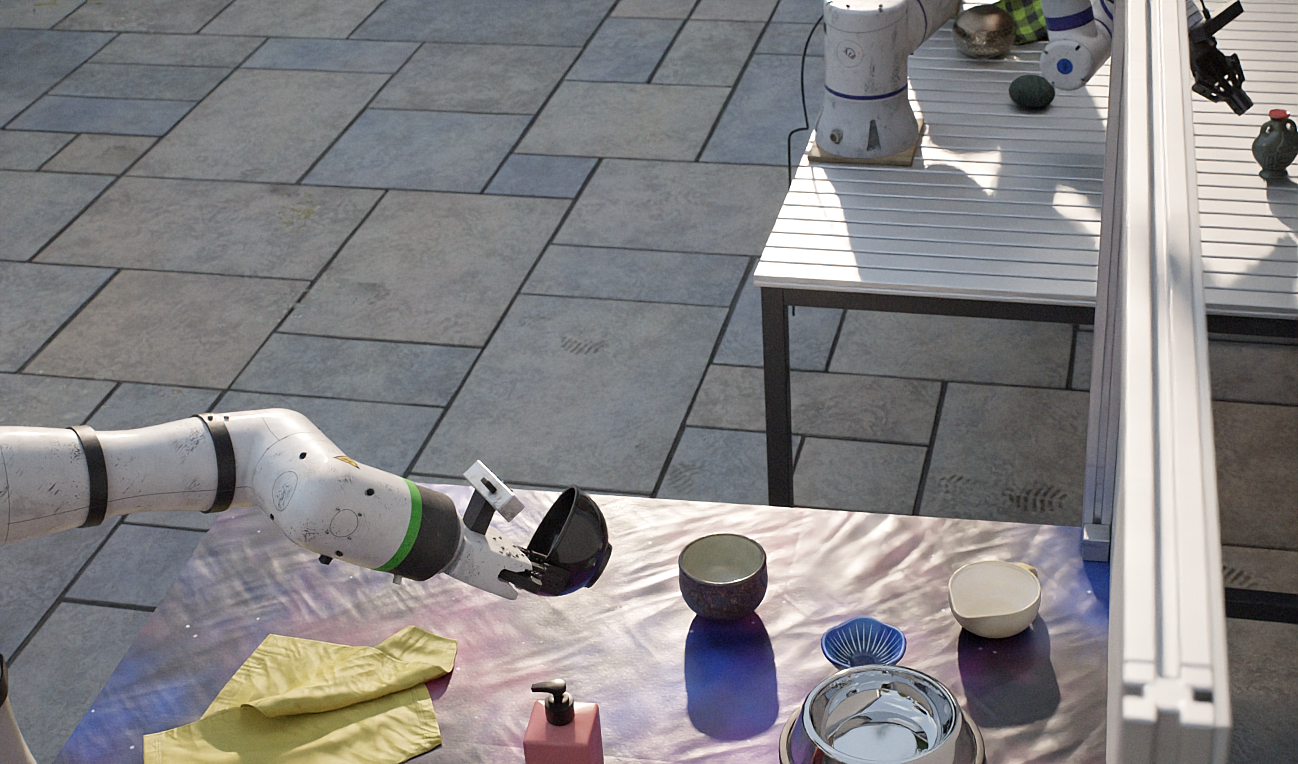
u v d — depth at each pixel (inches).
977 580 105.32
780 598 107.01
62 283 211.07
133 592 162.58
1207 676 34.97
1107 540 107.36
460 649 104.87
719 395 183.59
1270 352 184.35
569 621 106.38
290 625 107.52
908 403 180.47
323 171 231.75
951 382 183.50
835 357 188.30
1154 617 36.51
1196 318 45.77
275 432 83.99
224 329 200.19
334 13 277.19
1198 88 140.88
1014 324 191.64
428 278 207.01
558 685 90.64
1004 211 140.52
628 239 212.01
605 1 274.78
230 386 190.69
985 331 190.80
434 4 277.93
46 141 244.37
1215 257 133.13
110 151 240.48
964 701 98.92
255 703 99.70
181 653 105.97
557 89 249.21
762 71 249.78
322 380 190.27
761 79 247.56
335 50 264.87
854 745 95.75
